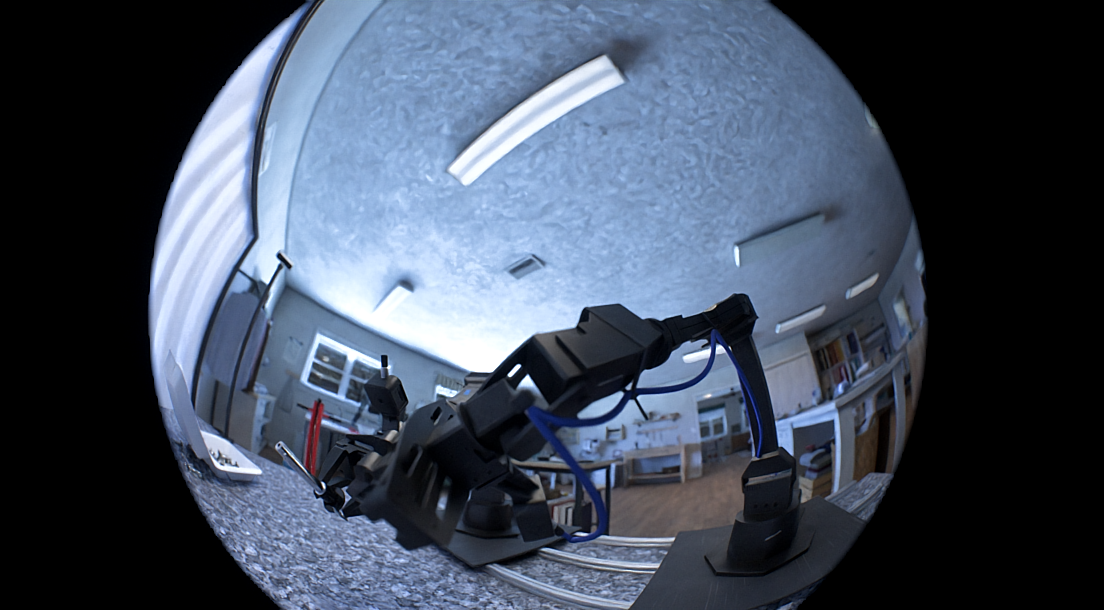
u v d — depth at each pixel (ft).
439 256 7.184
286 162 2.884
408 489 0.291
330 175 4.179
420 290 8.767
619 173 4.650
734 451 21.500
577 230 6.205
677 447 13.892
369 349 12.028
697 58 1.919
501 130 3.756
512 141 3.969
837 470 1.126
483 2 1.422
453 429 0.448
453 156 4.401
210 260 0.611
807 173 2.840
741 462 13.391
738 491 6.577
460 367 16.463
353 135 3.435
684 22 1.272
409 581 0.568
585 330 0.566
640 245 6.458
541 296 8.862
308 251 6.518
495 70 2.795
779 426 5.463
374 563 0.604
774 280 6.810
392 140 3.822
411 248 6.846
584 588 0.712
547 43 2.309
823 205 3.285
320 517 0.784
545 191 5.233
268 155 1.932
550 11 1.678
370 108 2.993
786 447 4.389
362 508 0.229
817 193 3.113
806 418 3.229
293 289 8.689
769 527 0.418
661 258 6.804
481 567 0.909
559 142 4.154
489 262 7.411
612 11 1.521
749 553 0.408
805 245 4.897
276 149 2.096
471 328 11.258
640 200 5.192
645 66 2.449
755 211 4.616
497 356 14.155
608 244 6.548
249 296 3.002
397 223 5.955
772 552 0.303
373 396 0.806
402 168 4.501
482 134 3.997
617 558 1.056
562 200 5.427
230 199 0.634
